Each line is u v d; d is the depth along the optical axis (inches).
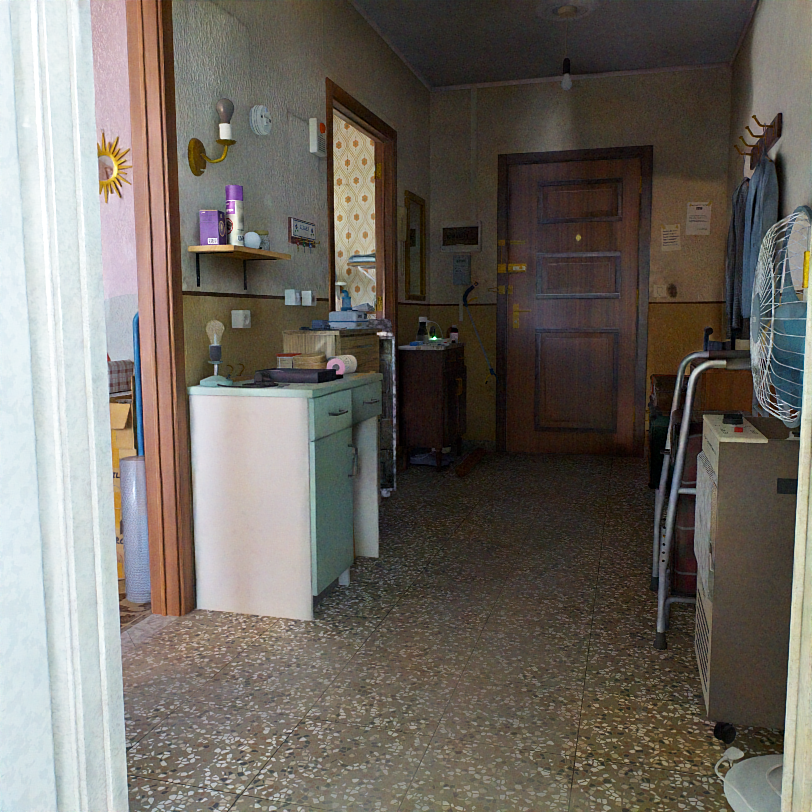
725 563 69.76
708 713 71.72
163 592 103.09
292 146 133.68
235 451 102.07
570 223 215.31
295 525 100.89
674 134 205.71
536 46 188.00
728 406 111.53
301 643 94.82
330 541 105.37
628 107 208.03
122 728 52.09
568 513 156.31
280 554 101.93
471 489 178.35
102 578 48.99
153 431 101.31
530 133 215.57
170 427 100.56
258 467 101.41
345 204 232.14
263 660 90.18
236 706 79.56
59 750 48.37
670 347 211.79
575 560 126.34
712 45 187.94
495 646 93.67
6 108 42.12
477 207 221.71
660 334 212.12
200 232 101.59
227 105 101.30
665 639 92.86
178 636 97.09
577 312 217.42
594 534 141.25
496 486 181.35
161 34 95.34
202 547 105.00
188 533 104.03
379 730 74.81
